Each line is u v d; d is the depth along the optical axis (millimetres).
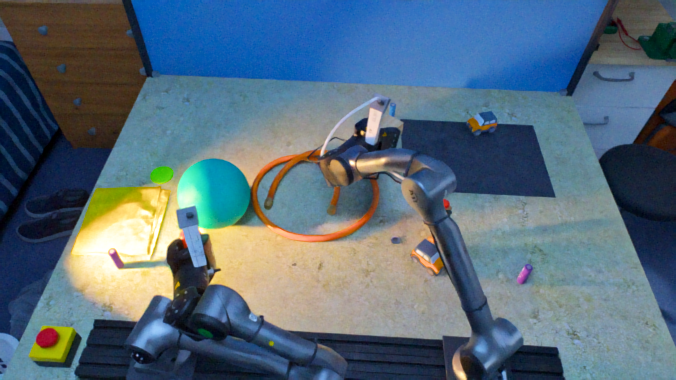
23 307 1887
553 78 1639
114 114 2302
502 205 1357
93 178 2385
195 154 1472
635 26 1840
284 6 1499
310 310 1148
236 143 1504
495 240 1282
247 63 1664
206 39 1603
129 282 1191
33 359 1028
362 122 1215
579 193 1388
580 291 1188
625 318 1144
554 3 1442
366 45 1585
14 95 2130
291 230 1296
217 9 1520
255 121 1570
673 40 1664
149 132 1532
